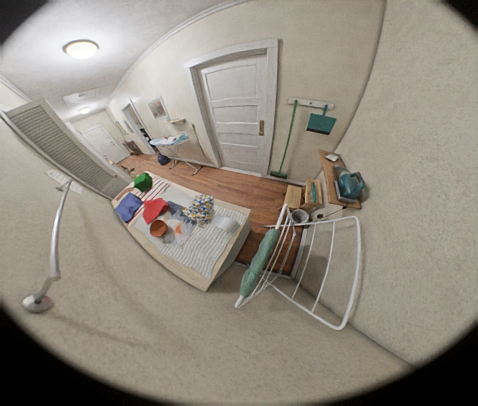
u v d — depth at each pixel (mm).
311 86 554
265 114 1011
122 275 108
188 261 327
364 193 433
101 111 1519
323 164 733
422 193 115
